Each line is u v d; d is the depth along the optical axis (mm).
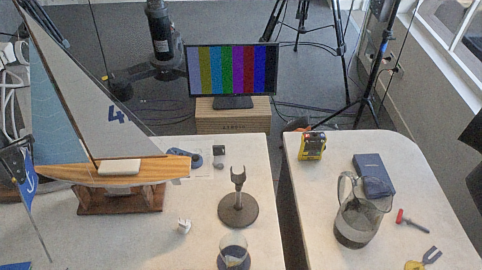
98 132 811
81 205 1002
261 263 903
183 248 929
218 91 2113
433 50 1999
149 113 2436
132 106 2487
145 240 943
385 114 2474
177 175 915
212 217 999
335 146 1213
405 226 991
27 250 911
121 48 3050
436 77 1898
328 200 1049
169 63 2456
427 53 1974
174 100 2539
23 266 875
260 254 921
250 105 2194
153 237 950
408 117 2224
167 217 996
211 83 2080
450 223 1000
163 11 2208
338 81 2751
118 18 3462
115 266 888
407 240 959
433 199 1061
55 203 1020
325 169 1136
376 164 1117
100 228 966
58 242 930
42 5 3678
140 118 2389
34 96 728
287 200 1209
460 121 1707
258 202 1038
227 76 2062
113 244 932
